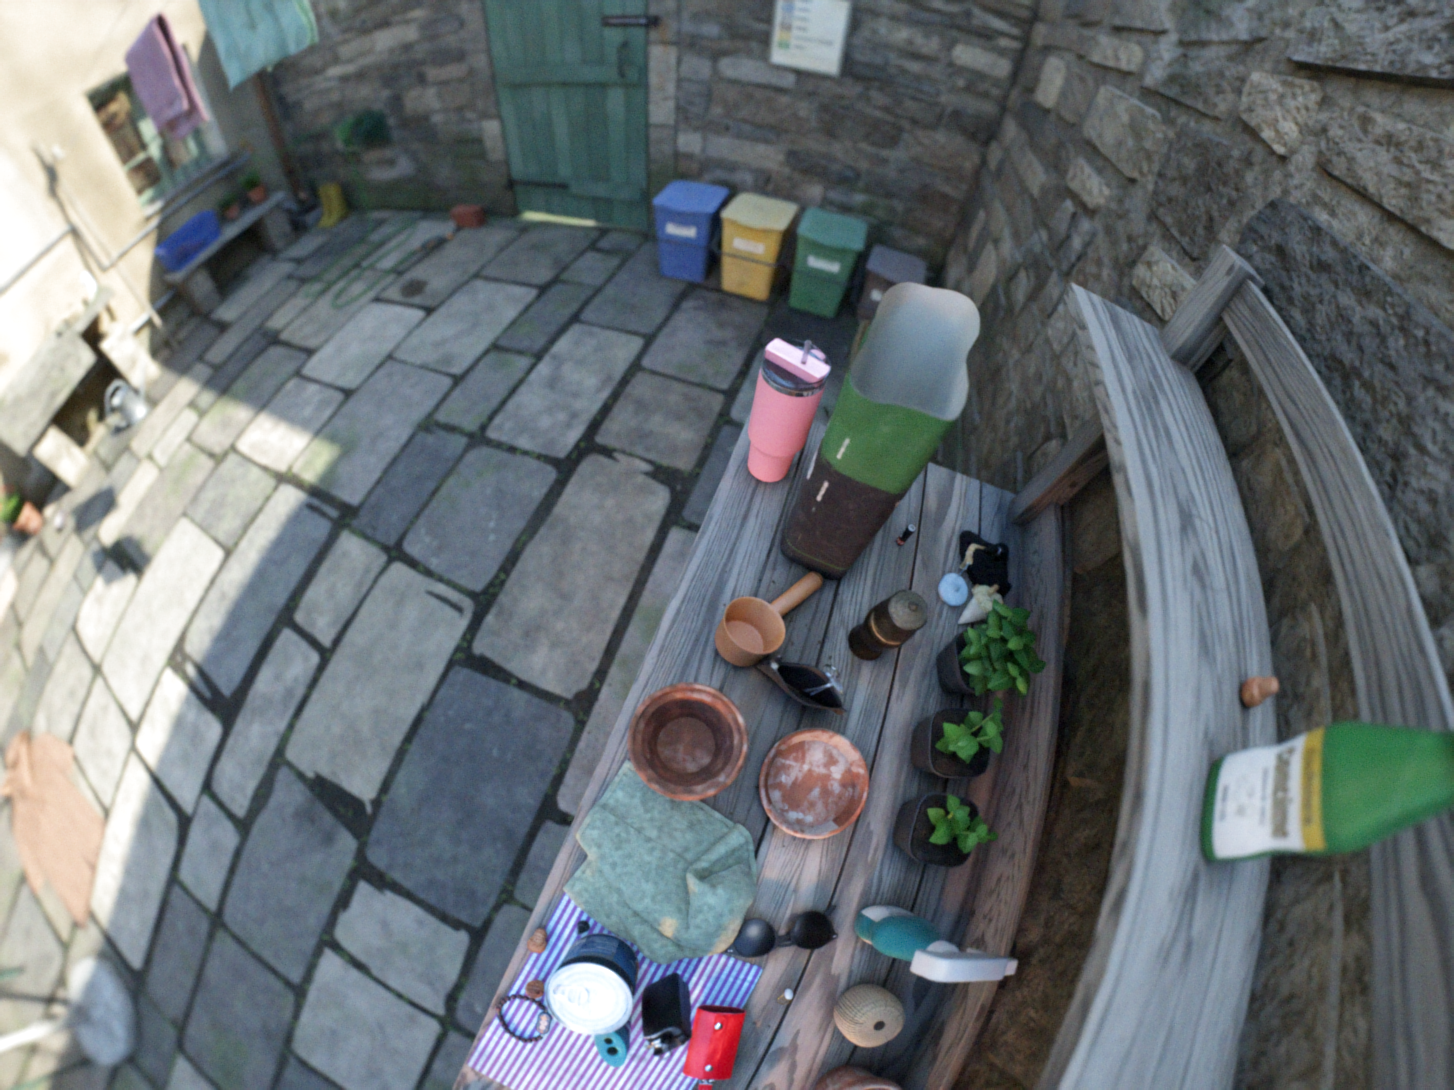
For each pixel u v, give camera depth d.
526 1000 0.381
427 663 1.402
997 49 1.251
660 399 2.012
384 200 3.017
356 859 1.052
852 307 2.441
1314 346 0.218
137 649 1.250
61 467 1.484
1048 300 0.921
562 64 1.918
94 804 0.841
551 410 1.961
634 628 1.508
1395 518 0.126
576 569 1.603
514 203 2.803
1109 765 0.397
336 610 1.464
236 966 0.723
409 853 1.091
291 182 2.792
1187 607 0.248
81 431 1.789
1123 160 0.593
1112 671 0.460
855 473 0.494
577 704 1.375
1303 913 0.094
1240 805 0.143
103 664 1.171
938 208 2.001
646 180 2.431
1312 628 0.195
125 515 1.573
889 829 0.520
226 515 1.625
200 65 1.423
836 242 1.988
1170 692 0.217
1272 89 0.186
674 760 0.559
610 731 1.338
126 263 1.738
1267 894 0.130
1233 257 0.287
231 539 1.568
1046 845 0.442
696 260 2.354
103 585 1.361
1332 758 0.094
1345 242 0.157
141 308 2.019
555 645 1.465
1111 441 0.345
